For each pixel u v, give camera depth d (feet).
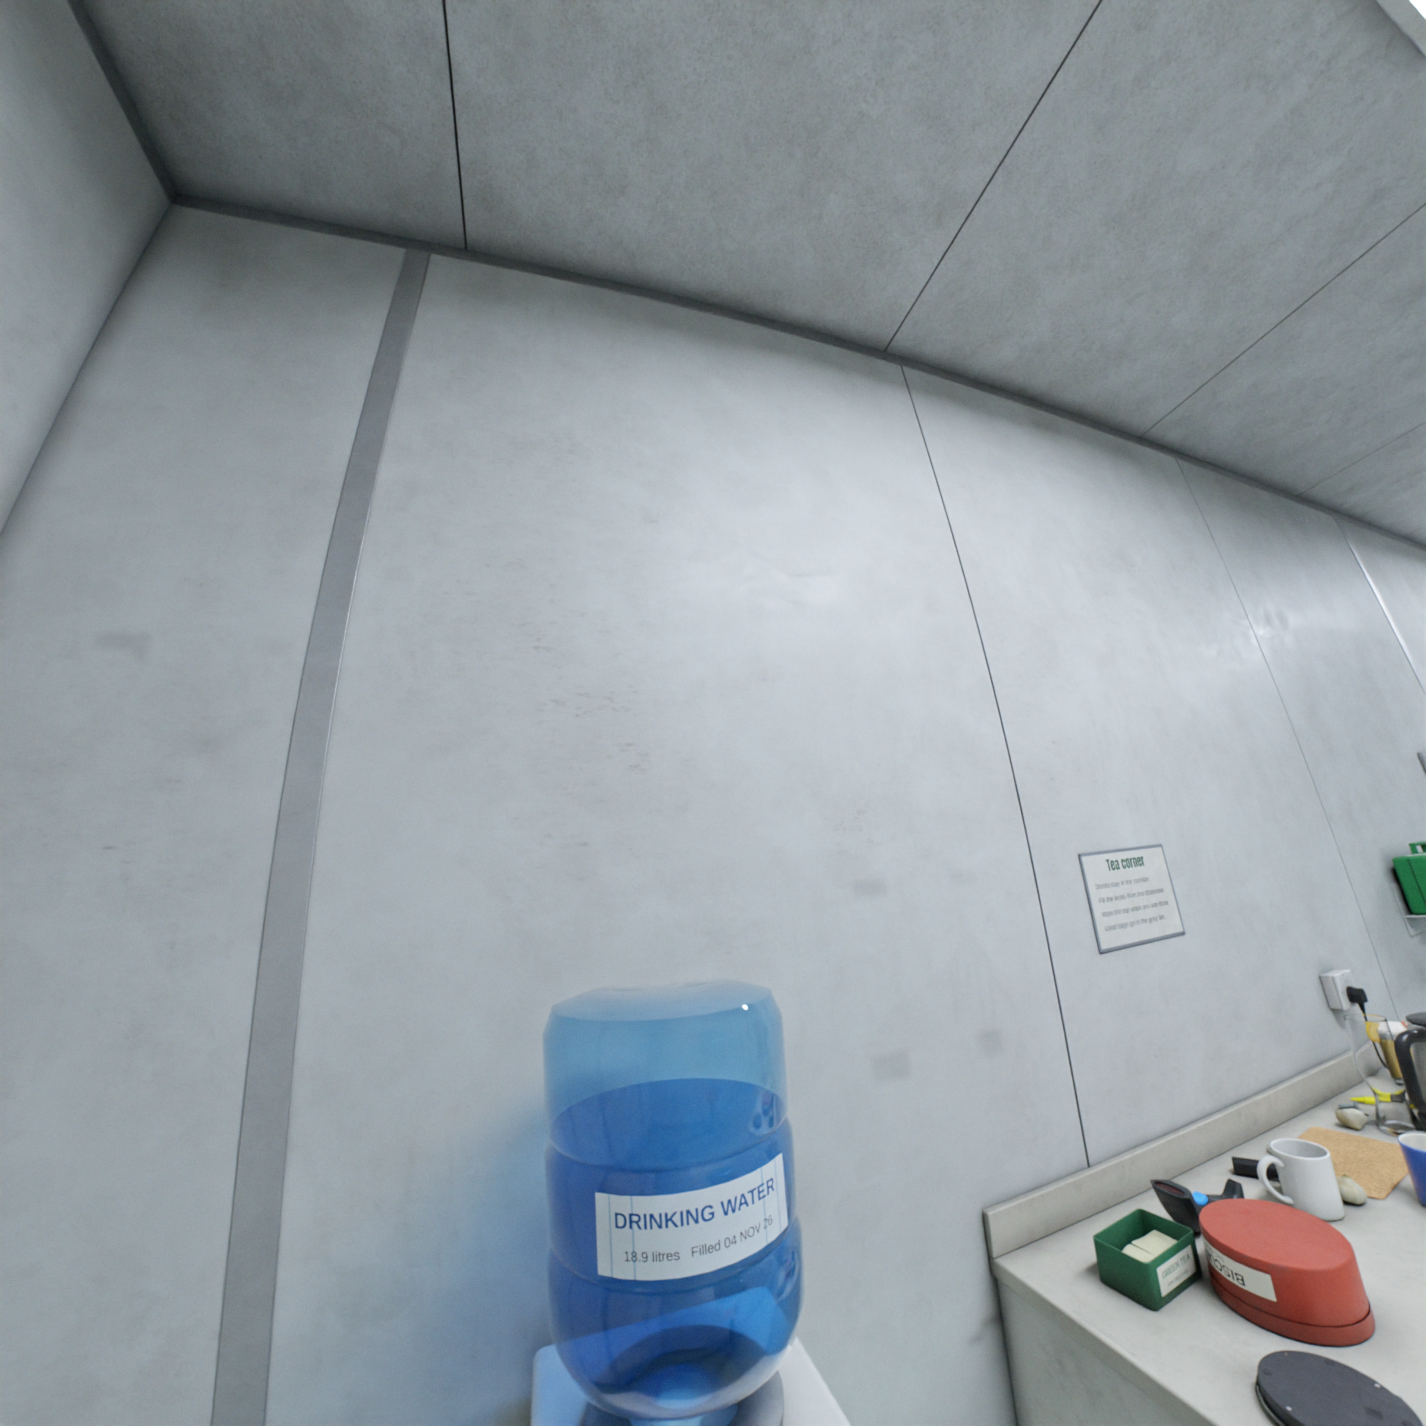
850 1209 2.516
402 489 3.071
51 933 1.953
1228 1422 1.588
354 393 3.182
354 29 2.692
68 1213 1.704
